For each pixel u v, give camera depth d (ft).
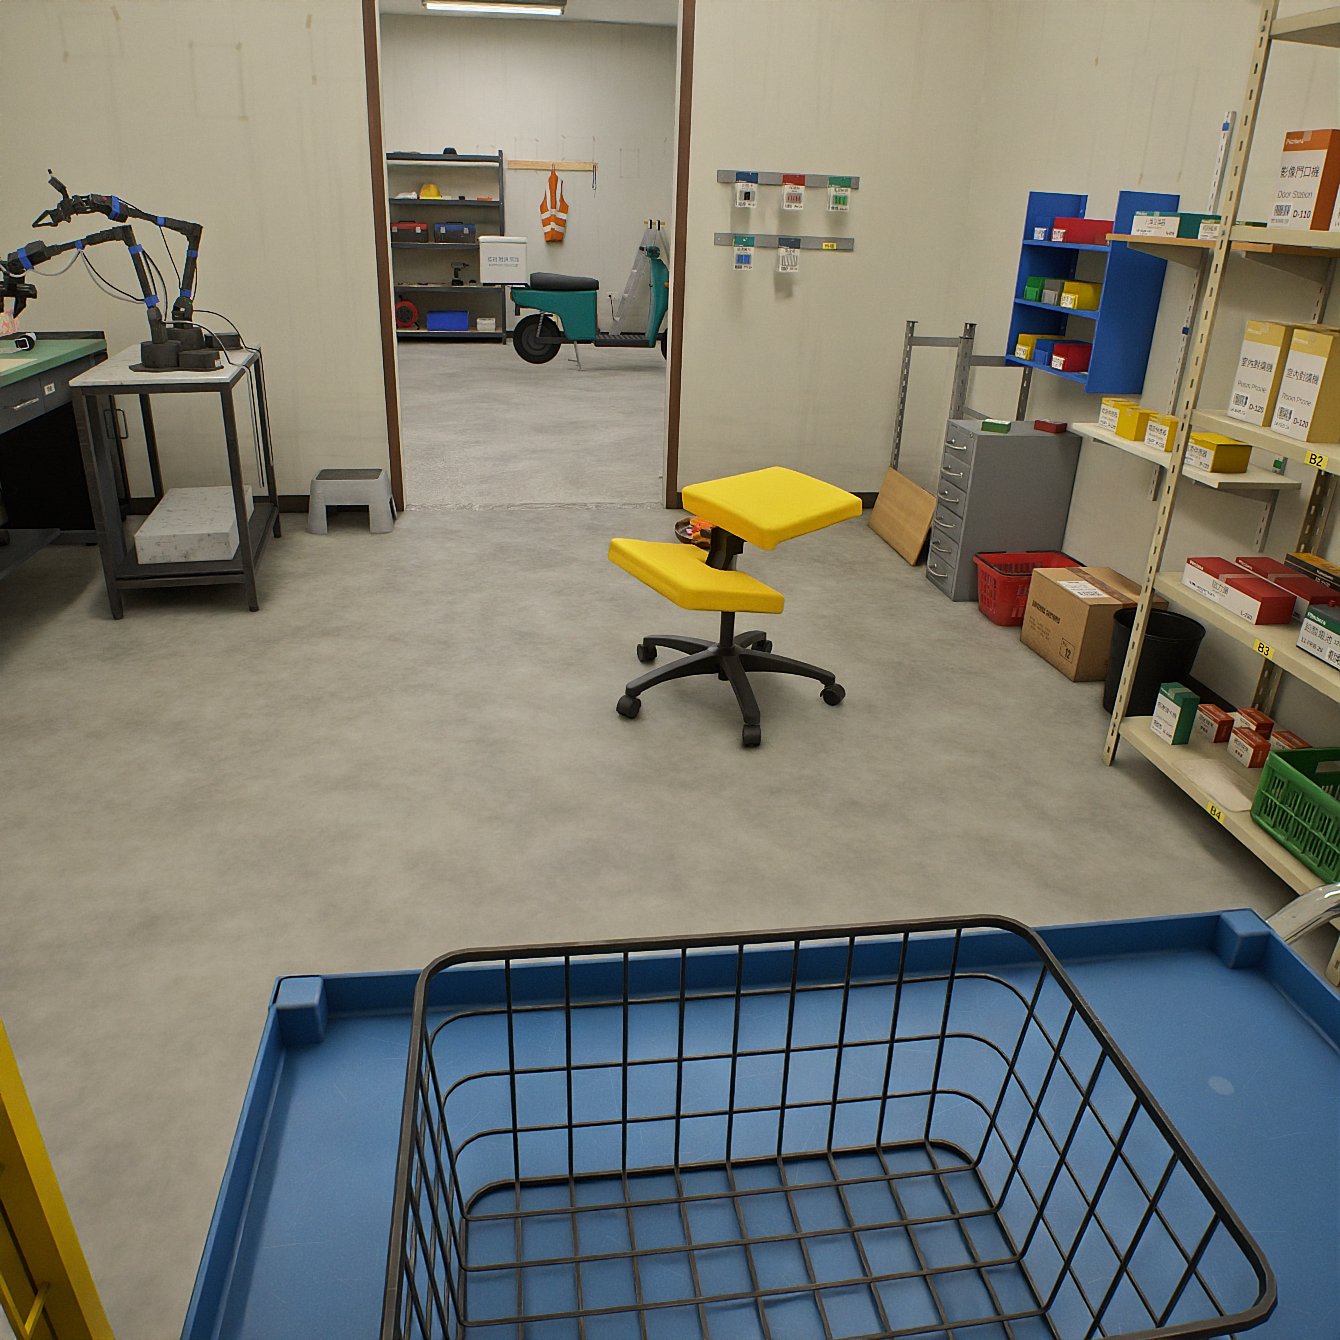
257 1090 1.799
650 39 32.044
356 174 13.306
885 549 14.290
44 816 7.510
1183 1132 1.869
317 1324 1.490
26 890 6.695
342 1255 1.597
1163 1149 1.833
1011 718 9.579
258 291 13.723
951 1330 1.503
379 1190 1.711
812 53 13.454
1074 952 2.309
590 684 9.955
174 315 11.891
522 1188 1.728
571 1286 1.567
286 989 2.010
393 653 10.473
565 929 6.581
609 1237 1.649
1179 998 2.206
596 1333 1.499
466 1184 1.731
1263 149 8.649
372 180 13.344
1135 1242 1.328
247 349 12.108
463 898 6.835
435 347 32.539
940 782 8.451
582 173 33.426
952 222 14.620
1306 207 6.491
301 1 12.392
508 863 7.219
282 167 13.142
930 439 15.937
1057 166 12.076
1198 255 9.486
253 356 12.254
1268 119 8.561
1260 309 8.816
